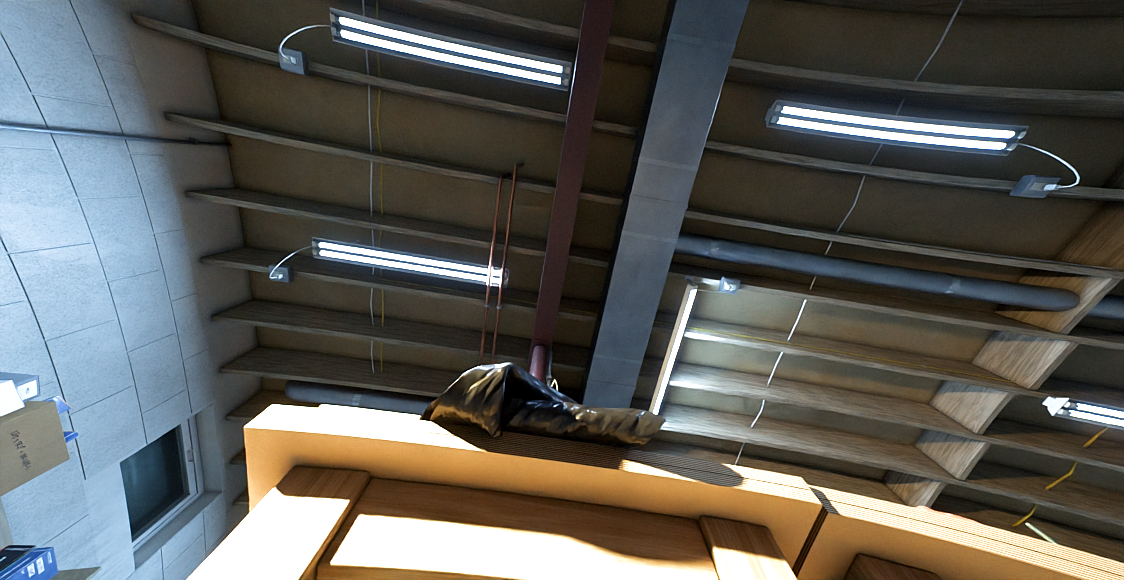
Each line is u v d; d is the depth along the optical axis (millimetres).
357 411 464
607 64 2093
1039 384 2466
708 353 2739
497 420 436
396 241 2459
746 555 418
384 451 425
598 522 429
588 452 450
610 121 2194
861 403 2670
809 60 2089
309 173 2314
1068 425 2882
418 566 360
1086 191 2065
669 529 437
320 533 368
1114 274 2212
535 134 2221
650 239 1945
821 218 2387
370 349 2748
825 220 2391
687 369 2674
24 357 1695
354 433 421
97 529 2105
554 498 449
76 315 1792
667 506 451
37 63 1606
